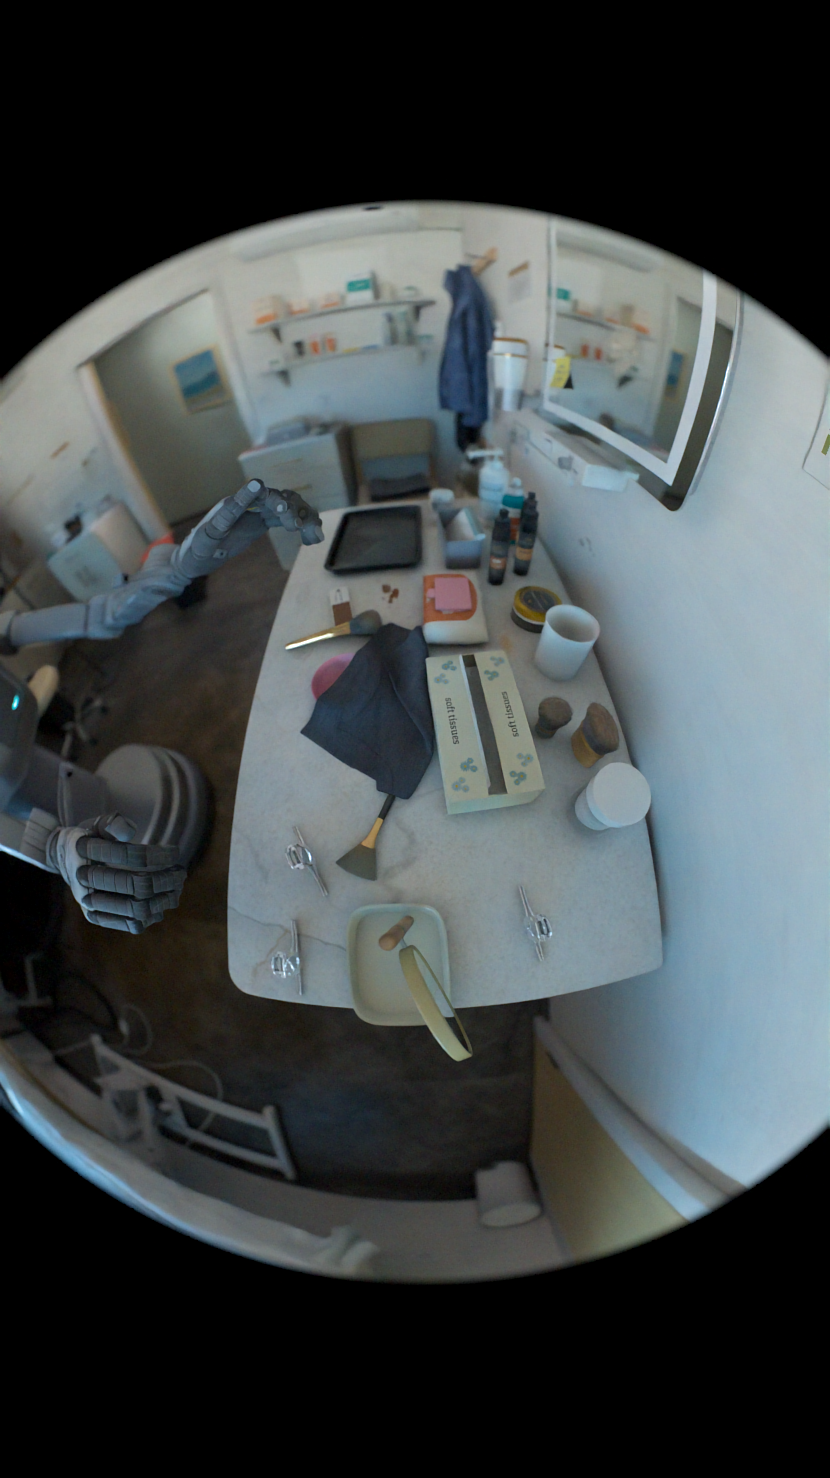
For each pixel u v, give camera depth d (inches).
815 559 4.69
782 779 7.84
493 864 16.19
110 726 57.26
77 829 9.20
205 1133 20.17
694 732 13.16
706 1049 7.65
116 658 66.58
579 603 24.19
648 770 17.38
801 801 6.85
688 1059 8.43
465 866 16.23
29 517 36.30
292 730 20.06
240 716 55.65
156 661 64.39
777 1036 4.19
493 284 11.11
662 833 15.83
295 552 66.29
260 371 32.50
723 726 11.12
